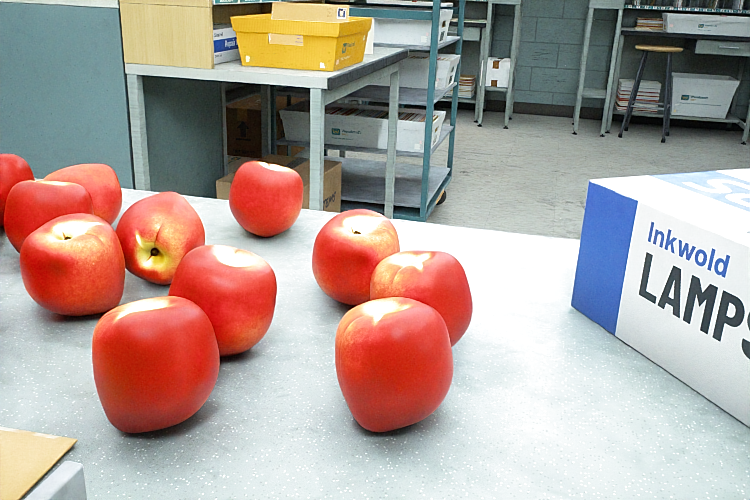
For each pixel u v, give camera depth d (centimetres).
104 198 63.1
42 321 49.5
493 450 37.8
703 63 573.6
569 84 604.9
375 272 45.4
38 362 44.4
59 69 195.5
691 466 37.1
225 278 42.4
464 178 407.6
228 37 200.4
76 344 46.7
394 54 242.2
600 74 596.4
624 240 48.8
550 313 53.9
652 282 46.6
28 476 33.7
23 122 203.8
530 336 50.3
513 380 44.6
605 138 533.4
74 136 201.2
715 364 42.4
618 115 603.1
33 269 46.5
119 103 194.4
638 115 563.2
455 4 605.2
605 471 36.5
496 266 62.5
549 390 43.6
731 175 54.7
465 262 63.2
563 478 35.8
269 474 35.3
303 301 54.2
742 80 572.1
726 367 41.6
